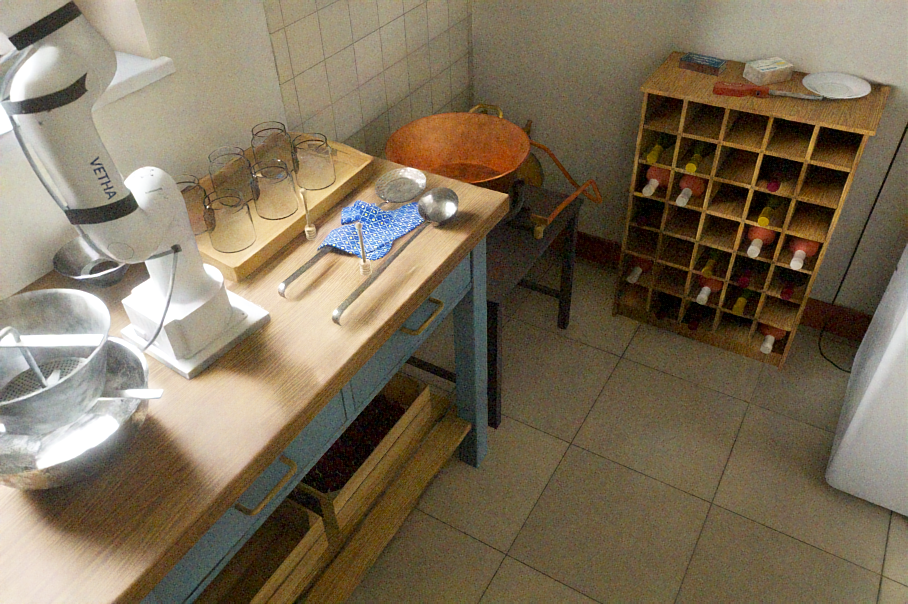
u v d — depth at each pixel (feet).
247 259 4.327
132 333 3.930
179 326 3.668
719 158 6.497
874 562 5.855
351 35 6.227
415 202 4.908
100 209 2.981
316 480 5.782
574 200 7.032
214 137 5.297
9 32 2.851
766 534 6.068
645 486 6.459
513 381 7.476
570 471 6.607
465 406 6.182
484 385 6.119
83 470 3.066
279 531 5.523
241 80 5.352
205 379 3.728
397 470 5.945
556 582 5.806
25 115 2.734
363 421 6.225
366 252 4.480
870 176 6.747
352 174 5.030
